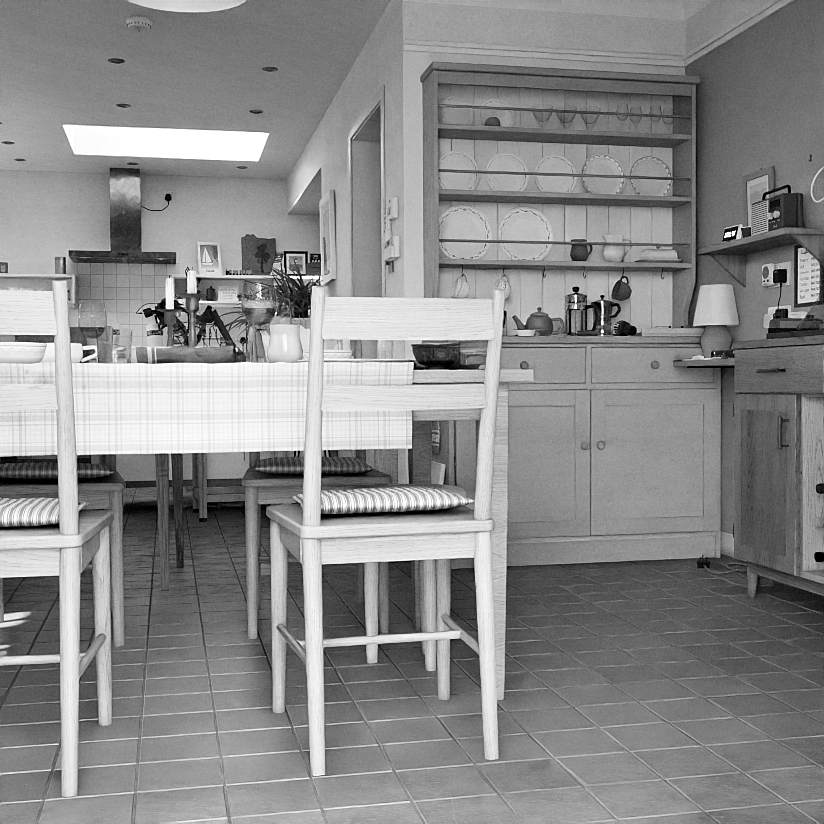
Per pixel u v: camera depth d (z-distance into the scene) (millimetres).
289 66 5892
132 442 2288
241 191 9065
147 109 6795
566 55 4791
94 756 2175
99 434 2270
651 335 4505
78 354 2696
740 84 4451
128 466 6274
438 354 2559
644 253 4737
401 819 1852
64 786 1957
